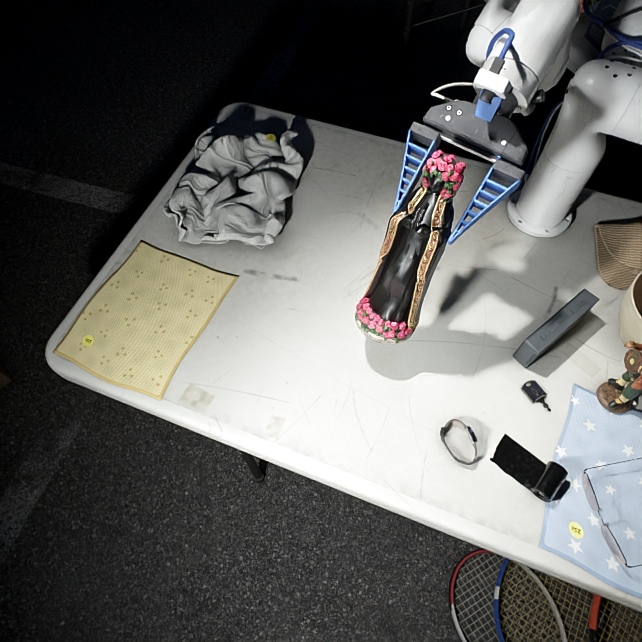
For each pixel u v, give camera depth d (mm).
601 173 2057
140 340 842
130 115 2271
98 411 1549
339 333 846
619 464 729
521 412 772
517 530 686
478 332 845
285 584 1302
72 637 1246
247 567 1323
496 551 696
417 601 1280
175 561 1332
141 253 936
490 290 888
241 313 868
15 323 1714
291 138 1037
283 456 741
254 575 1314
